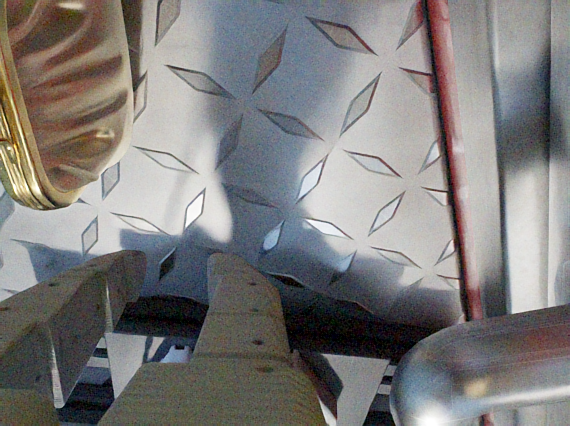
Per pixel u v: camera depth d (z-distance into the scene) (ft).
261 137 0.697
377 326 0.913
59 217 0.799
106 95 0.532
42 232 0.820
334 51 0.619
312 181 0.740
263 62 0.630
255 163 0.724
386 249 0.819
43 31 0.441
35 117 0.450
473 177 0.532
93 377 1.075
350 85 0.645
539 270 0.488
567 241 0.396
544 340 0.345
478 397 0.351
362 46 0.614
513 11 0.340
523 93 0.376
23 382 0.231
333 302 0.903
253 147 0.707
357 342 0.898
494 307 0.599
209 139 0.702
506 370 0.345
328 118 0.676
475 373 0.351
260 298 0.274
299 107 0.667
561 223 0.399
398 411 0.398
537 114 0.386
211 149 0.712
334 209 0.771
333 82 0.644
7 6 0.395
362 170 0.726
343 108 0.666
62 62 0.454
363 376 0.840
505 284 0.508
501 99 0.380
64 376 0.263
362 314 0.921
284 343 0.235
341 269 0.851
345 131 0.687
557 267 0.396
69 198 0.527
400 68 0.629
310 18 0.595
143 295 0.908
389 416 1.106
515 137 0.399
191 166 0.731
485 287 0.628
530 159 0.411
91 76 0.496
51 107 0.461
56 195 0.495
